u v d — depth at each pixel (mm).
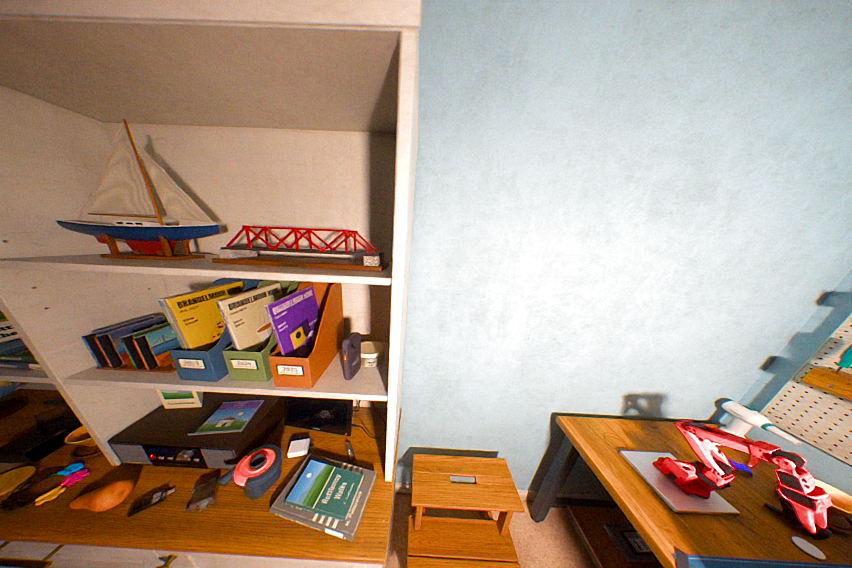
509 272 689
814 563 481
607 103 526
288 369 498
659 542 506
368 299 710
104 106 475
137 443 596
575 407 892
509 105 533
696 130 540
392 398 502
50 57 341
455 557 776
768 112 523
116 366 551
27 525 500
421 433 977
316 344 523
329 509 529
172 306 476
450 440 989
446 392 883
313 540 496
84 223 465
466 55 501
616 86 513
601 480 654
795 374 720
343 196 597
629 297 708
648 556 816
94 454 644
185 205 502
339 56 315
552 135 552
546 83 515
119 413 625
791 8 458
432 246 665
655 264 666
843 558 492
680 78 505
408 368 843
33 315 471
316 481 587
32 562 472
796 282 674
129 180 478
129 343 525
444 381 862
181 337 498
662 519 549
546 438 965
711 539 515
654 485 616
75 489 572
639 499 591
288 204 609
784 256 646
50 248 486
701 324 736
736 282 679
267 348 524
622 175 581
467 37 490
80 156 517
